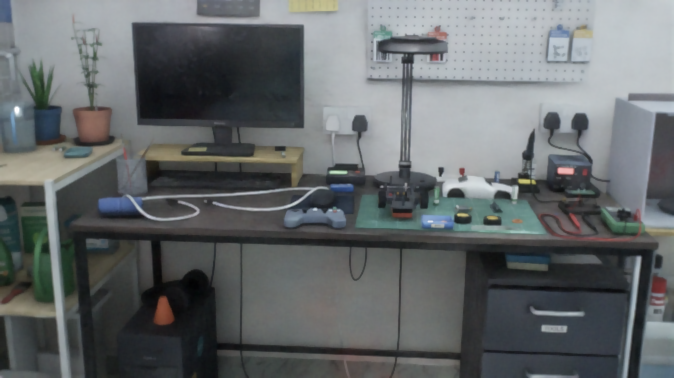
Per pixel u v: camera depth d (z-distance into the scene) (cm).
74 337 249.5
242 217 179.5
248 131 227.5
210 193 201.6
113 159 232.7
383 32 213.6
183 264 240.1
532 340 179.4
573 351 179.4
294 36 206.2
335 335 242.7
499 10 211.3
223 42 207.6
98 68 225.7
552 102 218.9
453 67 216.2
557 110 216.1
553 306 176.9
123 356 195.1
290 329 243.3
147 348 193.9
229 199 195.7
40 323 241.5
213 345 227.1
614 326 177.1
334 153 227.4
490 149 223.7
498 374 182.3
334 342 243.4
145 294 216.2
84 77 226.7
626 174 202.6
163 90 211.9
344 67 220.5
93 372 183.0
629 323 193.0
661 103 199.9
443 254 233.1
